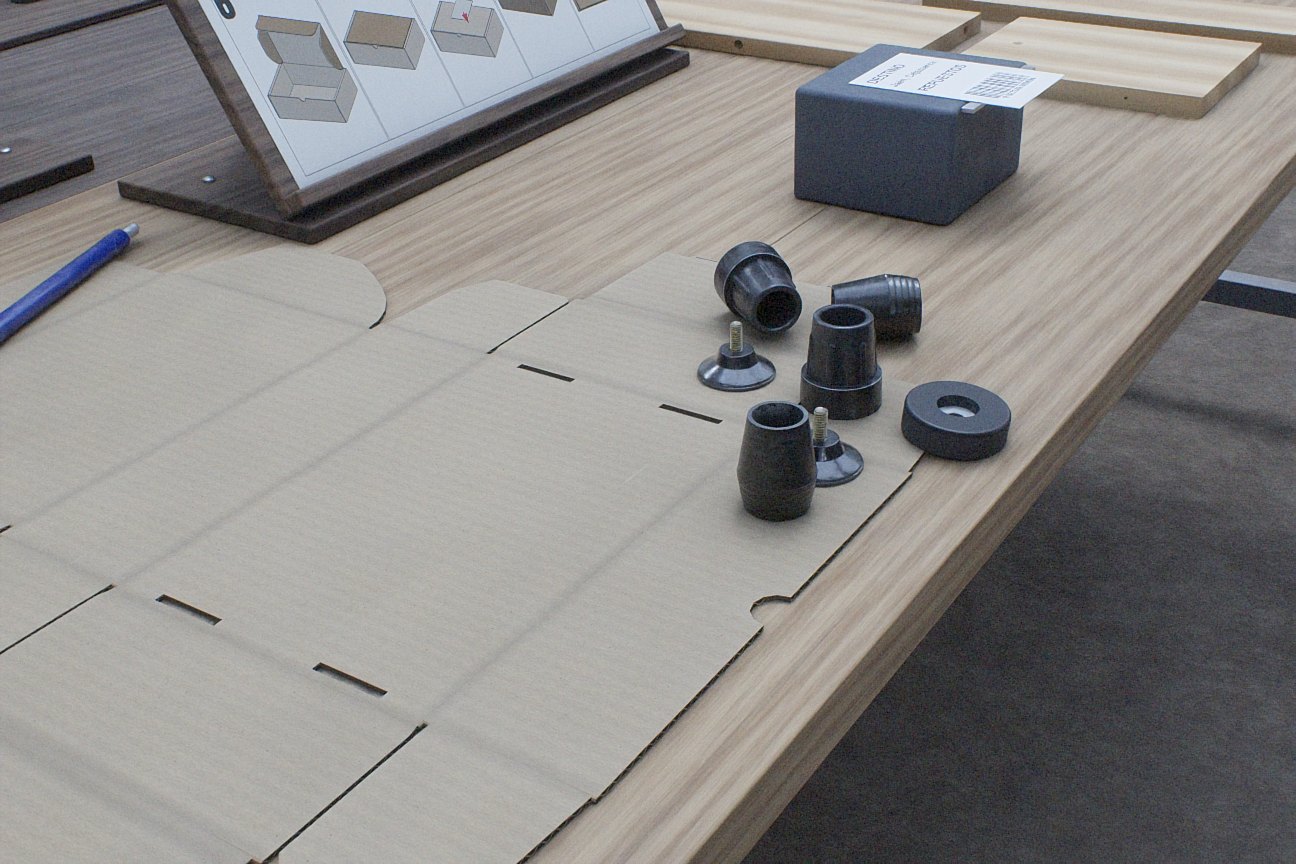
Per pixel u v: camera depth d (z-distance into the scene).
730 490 0.699
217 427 0.769
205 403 0.792
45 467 0.740
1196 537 2.049
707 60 1.314
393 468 0.727
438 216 1.019
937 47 1.292
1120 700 1.766
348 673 0.593
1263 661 1.819
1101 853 1.562
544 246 0.967
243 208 1.010
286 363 0.829
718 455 0.727
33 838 0.521
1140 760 1.678
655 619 0.615
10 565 0.667
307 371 0.820
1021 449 0.727
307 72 1.013
